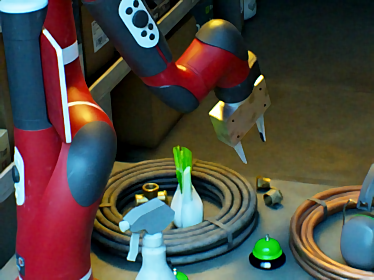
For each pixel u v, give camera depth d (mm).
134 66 1639
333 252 1861
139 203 2043
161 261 1557
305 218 1940
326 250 1869
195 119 3054
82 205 1585
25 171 1582
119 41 1601
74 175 1576
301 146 2831
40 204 1596
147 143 2870
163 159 2169
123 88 2828
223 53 1722
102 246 1911
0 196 1879
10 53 1510
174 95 1673
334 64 3428
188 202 1936
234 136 1893
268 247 1818
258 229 1960
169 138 2934
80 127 1608
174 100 1683
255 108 1914
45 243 1604
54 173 1586
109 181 2085
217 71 1718
